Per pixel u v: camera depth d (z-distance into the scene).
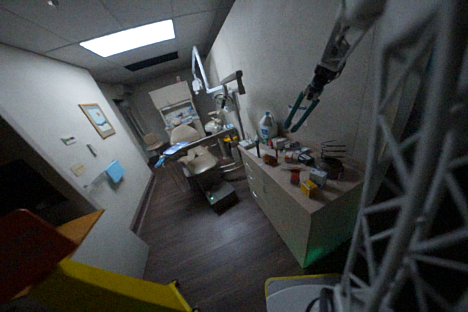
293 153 0.976
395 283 0.201
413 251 0.115
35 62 1.114
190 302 0.964
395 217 1.071
